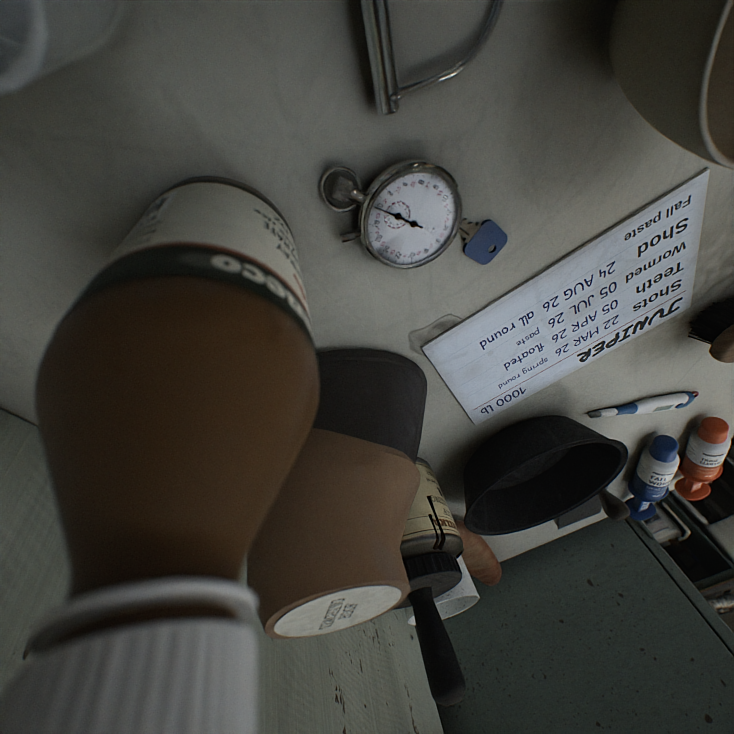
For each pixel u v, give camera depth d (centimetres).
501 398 30.6
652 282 25.6
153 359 6.5
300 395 8.5
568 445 29.0
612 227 21.8
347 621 17.2
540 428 32.1
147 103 13.1
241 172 15.3
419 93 14.9
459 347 25.2
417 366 25.0
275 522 15.6
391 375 22.2
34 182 13.8
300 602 13.9
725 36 15.2
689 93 11.0
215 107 13.6
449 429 32.2
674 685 50.0
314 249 18.2
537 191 19.1
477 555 47.1
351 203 17.2
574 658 55.8
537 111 16.5
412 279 20.8
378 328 22.6
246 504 6.6
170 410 6.2
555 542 66.5
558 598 61.2
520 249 21.3
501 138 16.9
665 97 11.9
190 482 5.9
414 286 21.2
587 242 22.1
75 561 5.5
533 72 15.4
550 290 23.7
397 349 24.2
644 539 61.6
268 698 27.1
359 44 13.5
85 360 6.5
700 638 51.8
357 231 17.2
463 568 37.2
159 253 8.5
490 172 17.8
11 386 19.2
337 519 15.6
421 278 20.9
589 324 27.0
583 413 36.2
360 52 13.6
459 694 23.1
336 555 14.7
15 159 13.3
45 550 18.5
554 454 39.7
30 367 18.7
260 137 14.6
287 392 8.0
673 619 54.1
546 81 15.8
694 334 30.7
